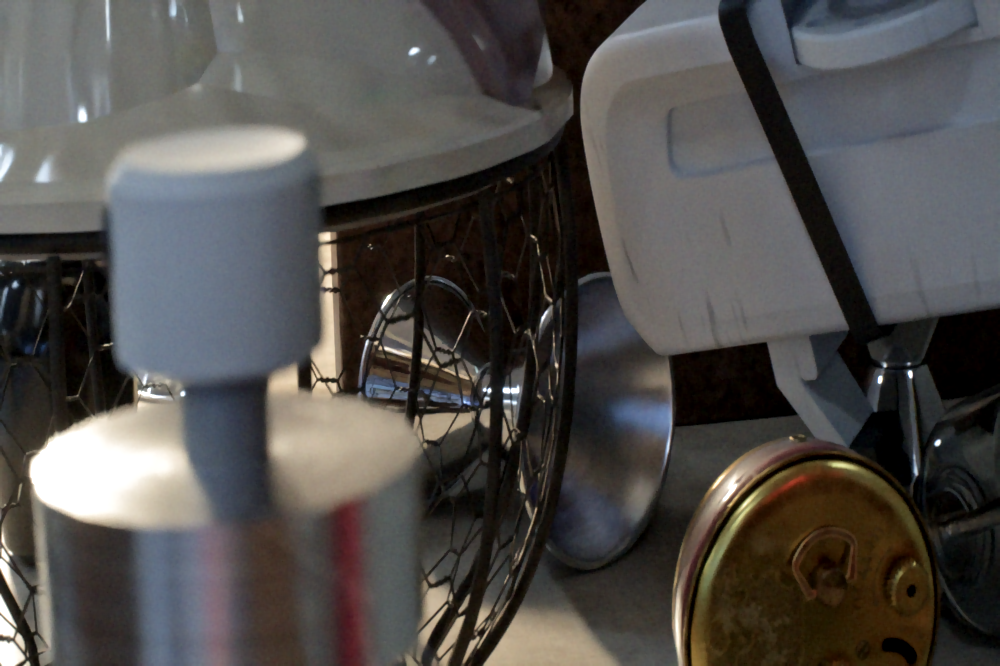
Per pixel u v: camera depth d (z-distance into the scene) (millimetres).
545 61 515
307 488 151
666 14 582
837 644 486
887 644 491
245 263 150
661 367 661
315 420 165
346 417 165
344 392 454
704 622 482
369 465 155
